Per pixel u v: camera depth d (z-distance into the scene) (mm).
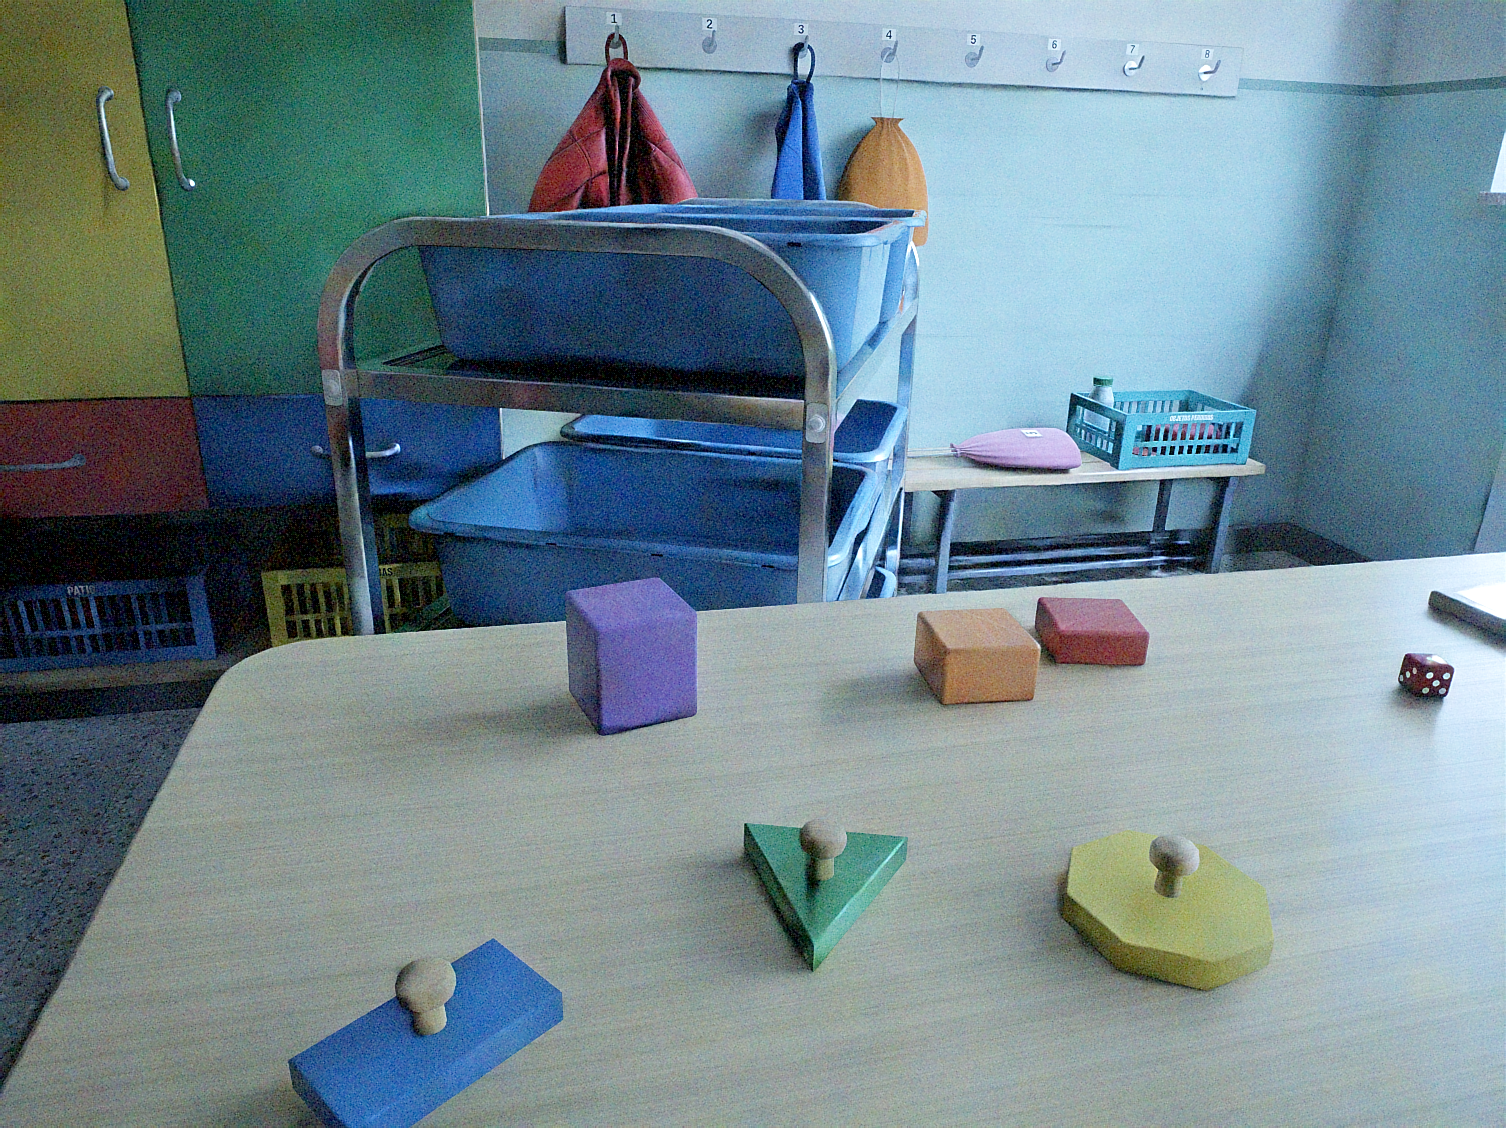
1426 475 2493
